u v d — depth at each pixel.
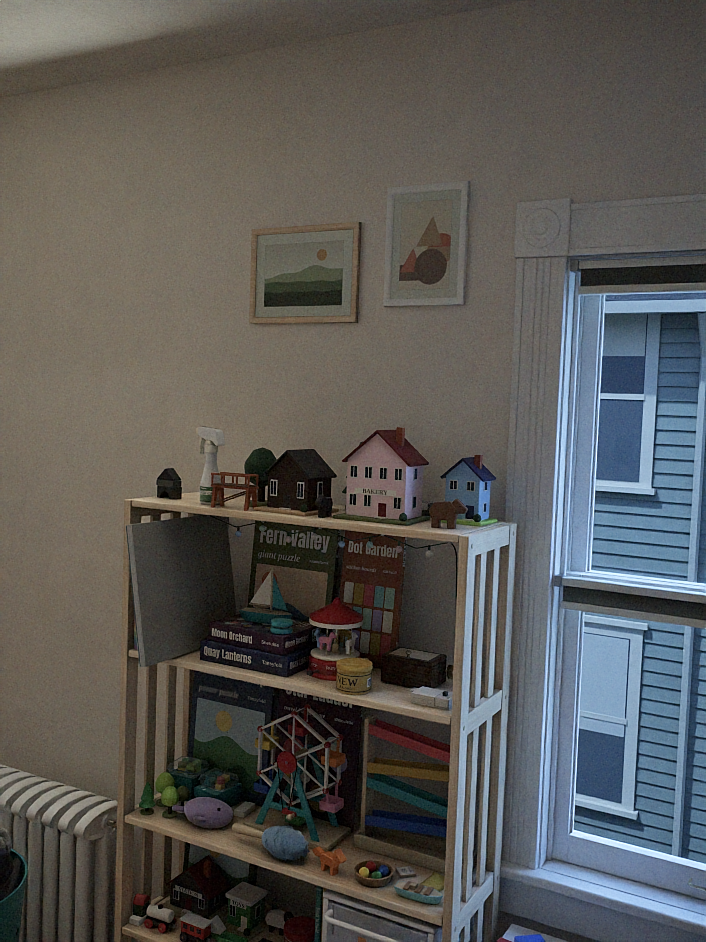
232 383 2.662
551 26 2.180
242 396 2.647
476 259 2.290
